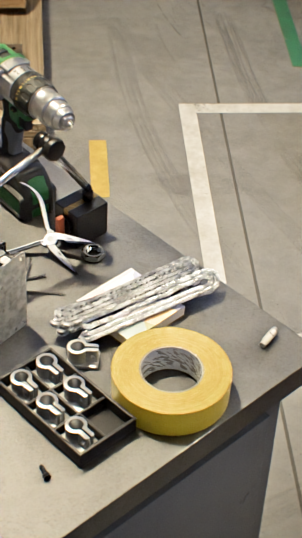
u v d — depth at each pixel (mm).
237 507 1619
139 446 1377
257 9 4054
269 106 3574
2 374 1459
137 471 1348
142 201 3182
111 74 3684
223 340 1521
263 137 3444
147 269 1625
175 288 1546
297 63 3779
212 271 1574
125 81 3655
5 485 1325
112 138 3410
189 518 1527
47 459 1357
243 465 1563
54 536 1274
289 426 2573
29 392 1402
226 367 1428
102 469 1348
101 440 1353
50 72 3679
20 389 1413
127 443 1380
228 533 1642
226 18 3995
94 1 4052
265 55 3813
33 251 1645
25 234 1673
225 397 1404
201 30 3924
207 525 1578
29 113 1567
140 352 1443
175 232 3084
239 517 1641
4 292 1456
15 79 1575
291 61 3788
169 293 1541
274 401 1484
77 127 3447
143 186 3235
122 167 3300
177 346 1453
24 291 1492
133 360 1431
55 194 1708
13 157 1687
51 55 3760
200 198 3201
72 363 1469
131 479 1339
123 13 3994
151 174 3280
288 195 3229
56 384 1435
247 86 3661
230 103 3581
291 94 3634
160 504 1447
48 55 3759
